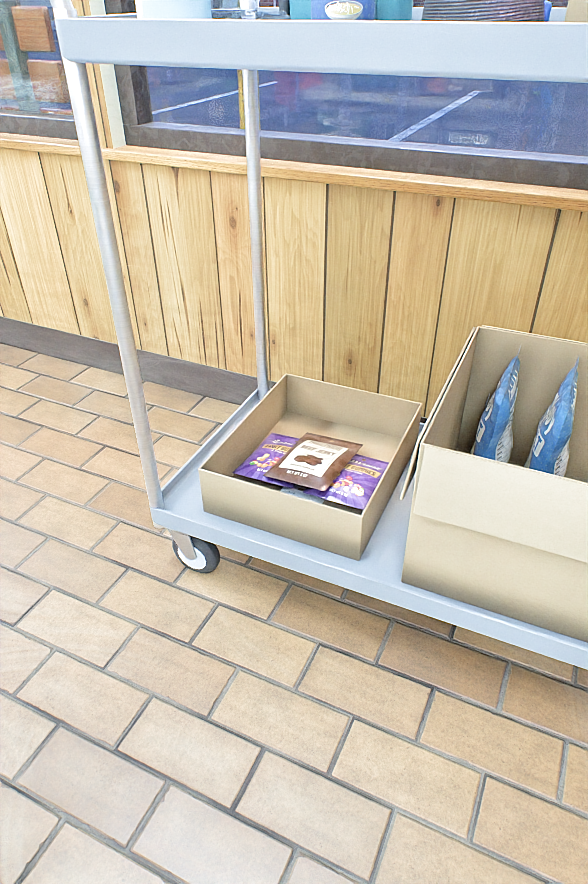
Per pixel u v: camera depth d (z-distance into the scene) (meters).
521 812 0.853
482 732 0.945
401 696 0.994
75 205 1.570
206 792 0.878
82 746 0.933
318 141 1.266
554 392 1.116
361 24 0.561
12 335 1.956
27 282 1.800
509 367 1.058
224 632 1.096
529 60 0.524
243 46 0.614
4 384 1.793
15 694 1.002
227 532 1.053
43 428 1.611
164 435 1.581
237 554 1.247
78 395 1.741
